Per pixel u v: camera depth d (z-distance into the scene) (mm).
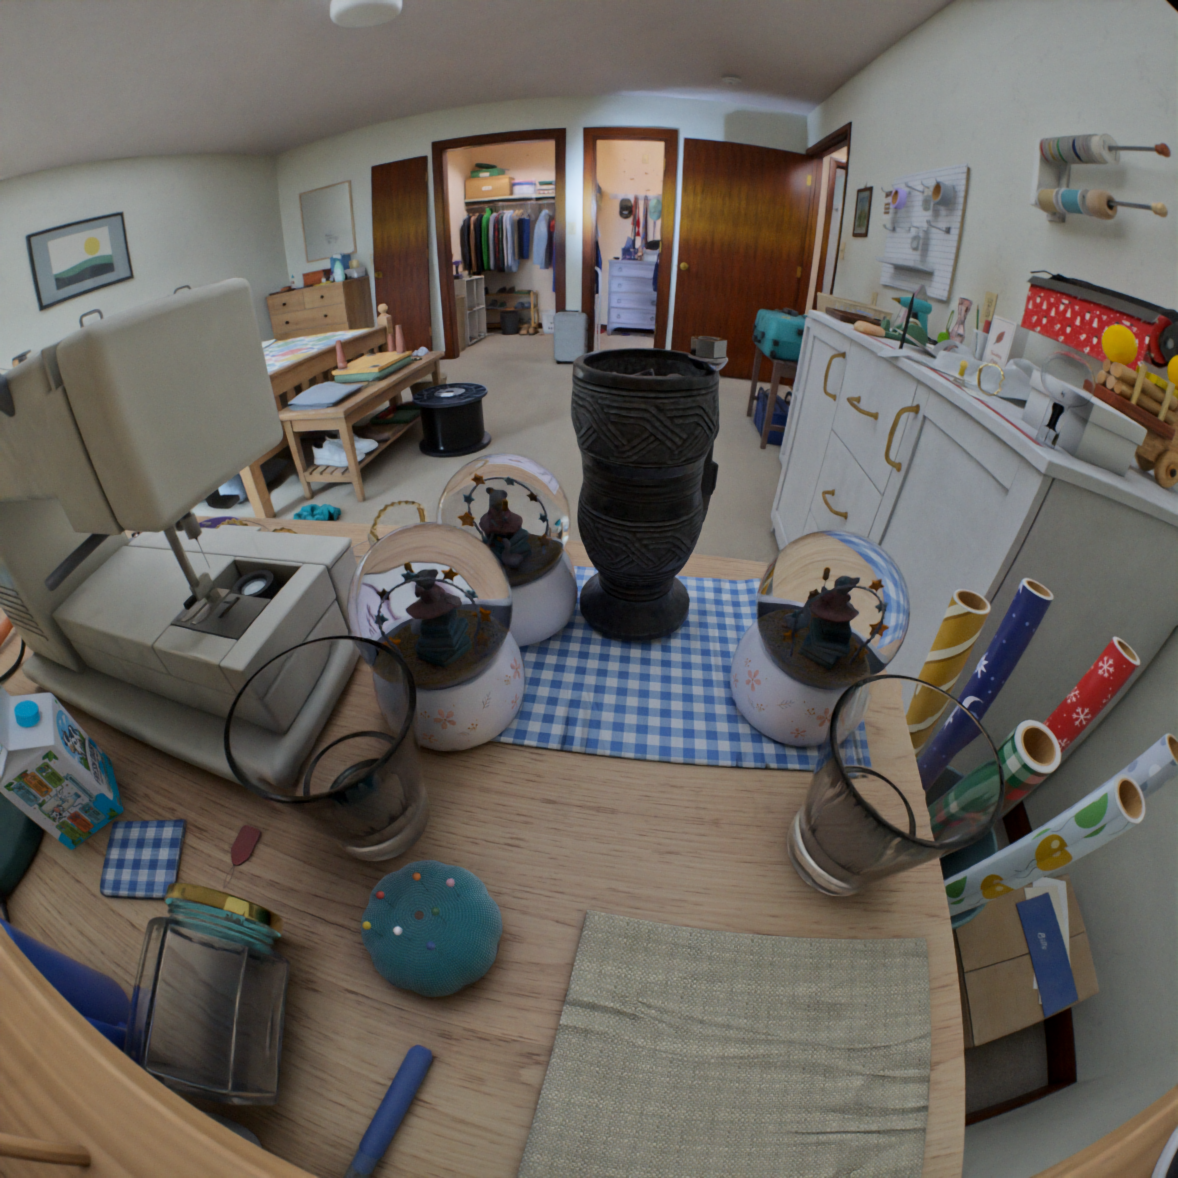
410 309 3920
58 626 279
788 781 293
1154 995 278
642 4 1191
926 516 750
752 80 1963
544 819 278
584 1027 183
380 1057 168
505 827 273
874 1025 168
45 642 283
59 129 808
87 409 132
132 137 1402
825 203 2866
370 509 2078
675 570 353
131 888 206
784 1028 176
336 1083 154
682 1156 131
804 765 298
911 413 785
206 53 928
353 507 2098
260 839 253
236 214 2941
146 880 213
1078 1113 194
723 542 1874
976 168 890
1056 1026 472
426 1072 165
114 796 247
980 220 972
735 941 215
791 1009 183
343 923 221
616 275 4801
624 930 222
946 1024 160
